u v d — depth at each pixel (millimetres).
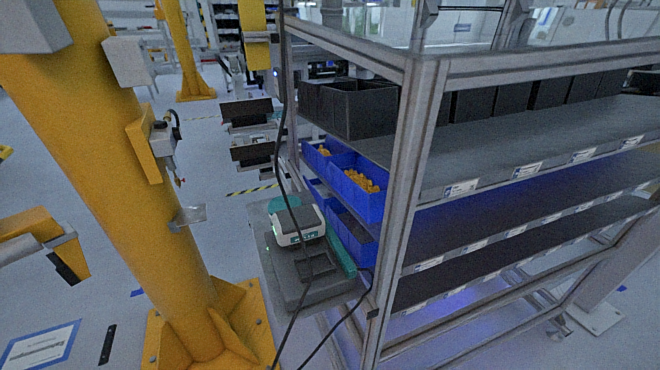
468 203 807
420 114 376
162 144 802
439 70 348
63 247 814
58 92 641
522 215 737
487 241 669
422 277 798
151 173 825
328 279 642
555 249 896
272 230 768
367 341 789
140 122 774
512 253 867
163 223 945
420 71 345
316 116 930
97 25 663
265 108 1123
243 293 1753
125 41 653
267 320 1637
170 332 1249
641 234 1403
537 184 890
